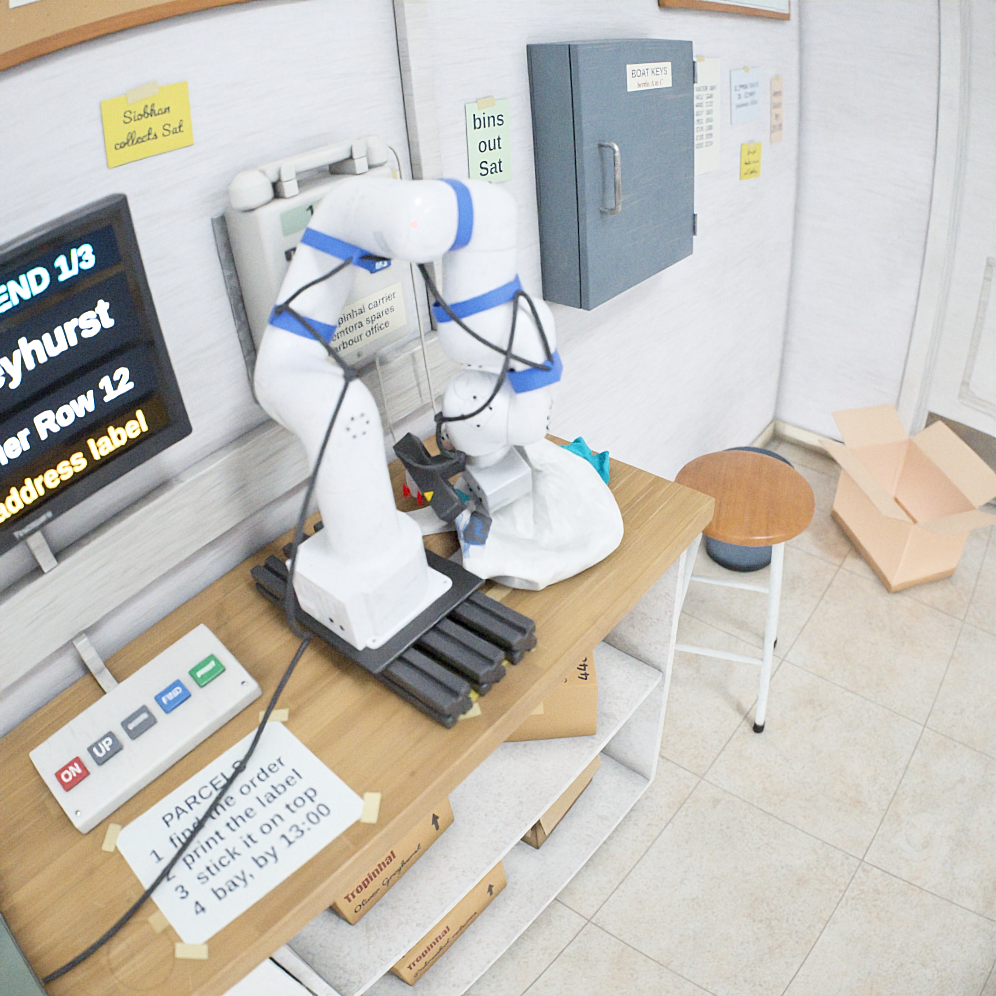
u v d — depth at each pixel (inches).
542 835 54.68
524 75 41.65
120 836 25.30
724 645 76.89
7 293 20.49
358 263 27.41
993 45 57.32
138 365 26.08
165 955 21.21
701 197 65.12
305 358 28.39
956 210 73.05
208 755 28.80
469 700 29.93
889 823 57.09
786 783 62.53
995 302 76.53
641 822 61.28
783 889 54.00
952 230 74.91
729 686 72.47
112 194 22.90
